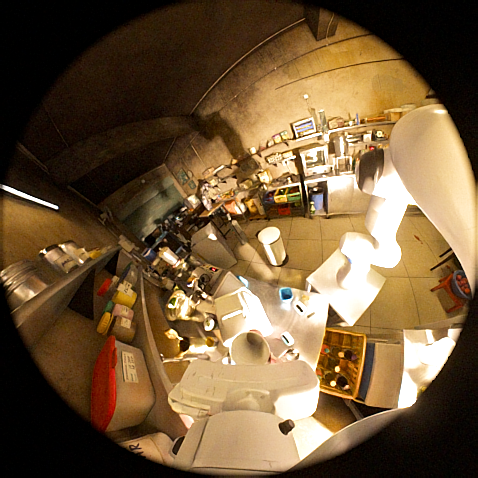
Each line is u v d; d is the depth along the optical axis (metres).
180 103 1.103
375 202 0.163
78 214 0.550
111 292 0.398
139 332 0.201
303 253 1.468
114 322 0.164
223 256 1.828
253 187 2.289
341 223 1.414
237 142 1.940
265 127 1.479
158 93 0.647
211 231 1.614
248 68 0.663
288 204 2.382
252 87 0.940
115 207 2.208
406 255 0.471
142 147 1.616
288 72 0.563
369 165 0.101
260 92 0.981
